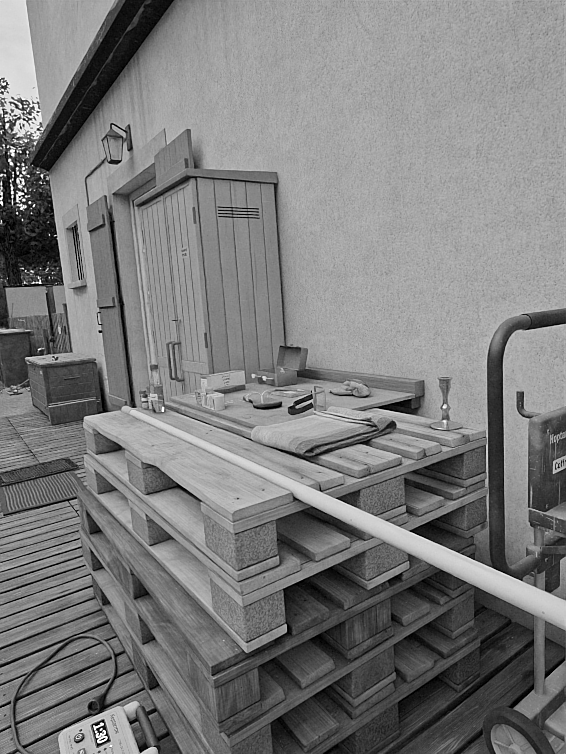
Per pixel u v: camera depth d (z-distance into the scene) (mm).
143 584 1290
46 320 8269
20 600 2016
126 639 1694
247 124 2598
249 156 2626
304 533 1162
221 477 1149
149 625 1300
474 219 1614
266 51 2378
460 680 1400
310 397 1776
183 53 3053
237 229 2357
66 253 6344
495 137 1517
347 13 1929
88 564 1913
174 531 1222
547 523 1047
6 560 2361
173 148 3173
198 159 3092
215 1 2677
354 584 1198
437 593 1383
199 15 2833
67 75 5158
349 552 1120
